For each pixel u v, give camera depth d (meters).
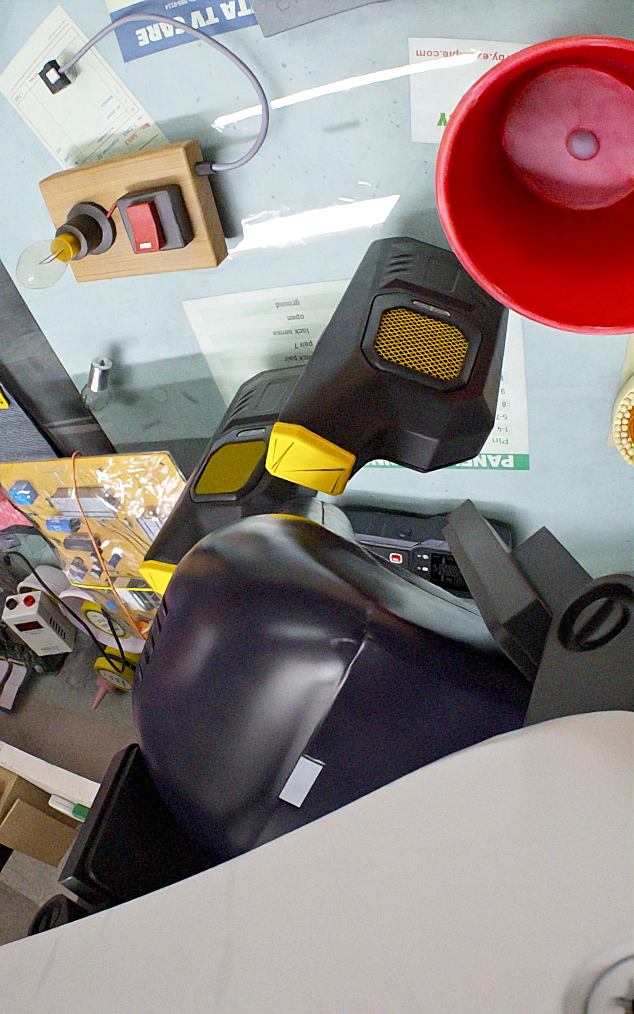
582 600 0.061
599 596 0.060
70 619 0.671
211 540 0.112
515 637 0.064
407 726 0.082
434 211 0.282
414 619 0.087
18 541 0.724
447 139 0.162
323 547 0.108
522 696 0.079
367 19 0.219
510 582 0.069
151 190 0.277
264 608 0.092
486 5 0.198
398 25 0.217
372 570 0.107
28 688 0.867
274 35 0.226
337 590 0.090
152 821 0.103
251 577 0.096
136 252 0.302
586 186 0.229
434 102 0.240
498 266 0.200
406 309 0.226
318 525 0.123
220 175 0.301
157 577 0.281
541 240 0.224
